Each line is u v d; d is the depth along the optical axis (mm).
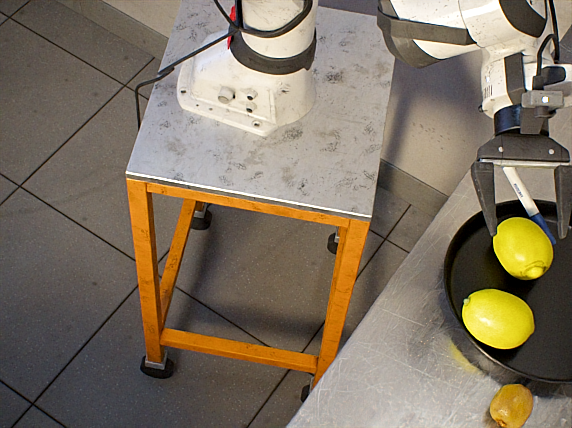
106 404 2082
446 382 1243
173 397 2102
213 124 1548
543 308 1313
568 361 1272
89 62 2606
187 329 2193
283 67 1459
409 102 2172
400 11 1142
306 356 1955
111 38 2659
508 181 1427
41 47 2622
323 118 1571
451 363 1258
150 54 2635
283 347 2186
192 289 2250
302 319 2228
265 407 2104
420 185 2351
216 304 2233
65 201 2358
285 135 1546
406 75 2116
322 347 1860
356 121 1573
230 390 2120
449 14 1113
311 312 2240
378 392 1228
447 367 1255
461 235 1349
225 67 1500
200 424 2073
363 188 1500
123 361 2139
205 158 1510
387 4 1147
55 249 2282
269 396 2121
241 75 1492
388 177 2403
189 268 2280
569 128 1491
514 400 1189
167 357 2152
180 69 1606
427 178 2326
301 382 2143
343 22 1692
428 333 1280
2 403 2066
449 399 1230
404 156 2318
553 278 1340
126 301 2221
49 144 2447
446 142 2195
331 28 1682
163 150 1512
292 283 2278
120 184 2396
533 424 1220
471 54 1962
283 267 2300
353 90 1608
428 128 2197
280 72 1469
